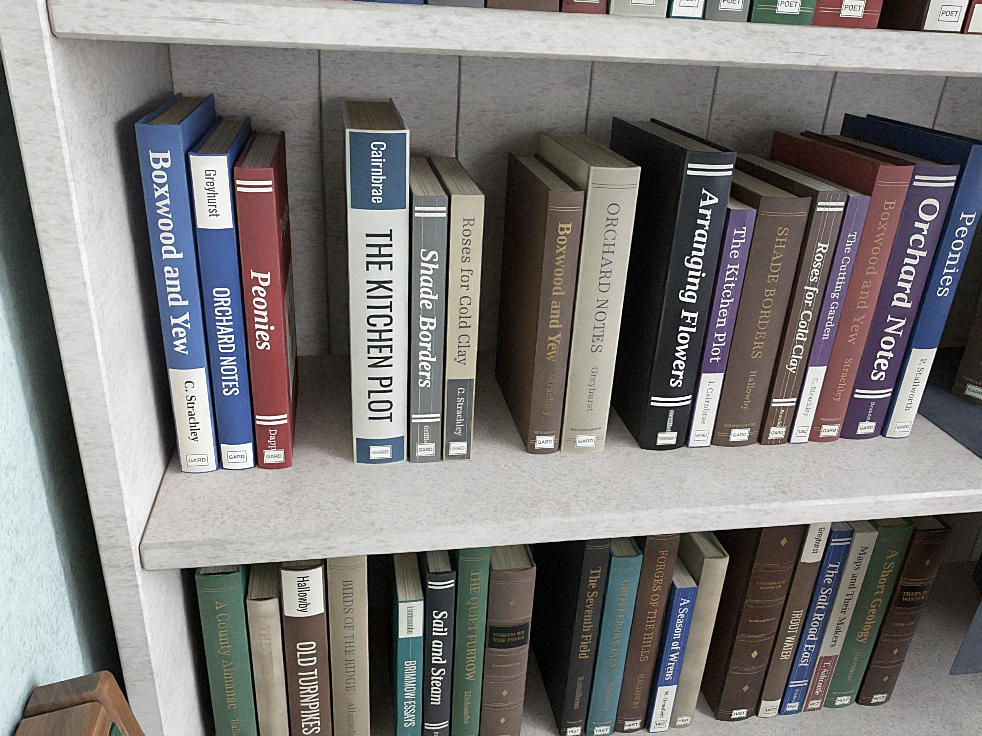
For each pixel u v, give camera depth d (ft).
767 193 1.944
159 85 1.992
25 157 1.284
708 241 1.874
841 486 1.997
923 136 2.055
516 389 2.170
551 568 2.607
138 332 1.712
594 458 2.058
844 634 2.568
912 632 2.625
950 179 1.925
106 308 1.482
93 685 1.438
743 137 2.486
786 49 1.440
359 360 1.853
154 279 1.875
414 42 1.325
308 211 2.347
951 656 2.978
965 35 1.555
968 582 3.377
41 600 1.530
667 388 2.031
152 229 1.647
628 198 1.803
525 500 1.870
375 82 2.227
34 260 1.547
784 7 1.667
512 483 1.933
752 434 2.149
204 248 1.686
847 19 1.715
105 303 1.477
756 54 1.434
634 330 2.135
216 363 1.801
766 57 1.440
